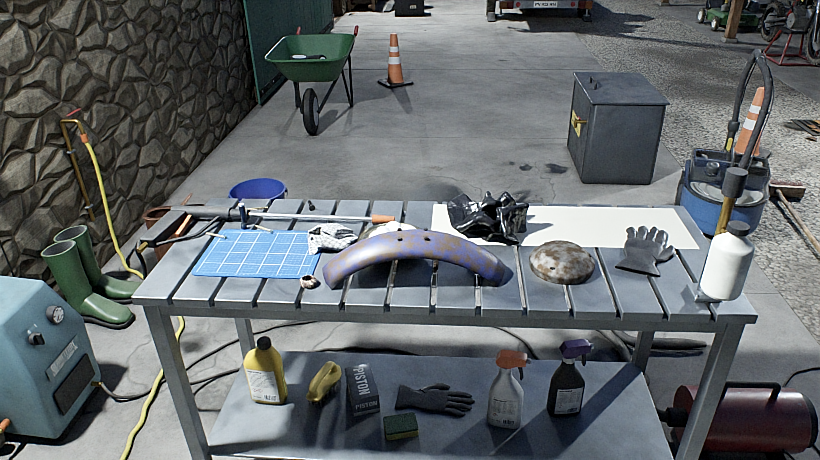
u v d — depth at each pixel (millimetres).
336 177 3708
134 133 3126
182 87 3667
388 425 1665
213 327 2441
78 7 2619
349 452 1624
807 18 5749
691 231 1518
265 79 5043
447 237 1318
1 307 1754
